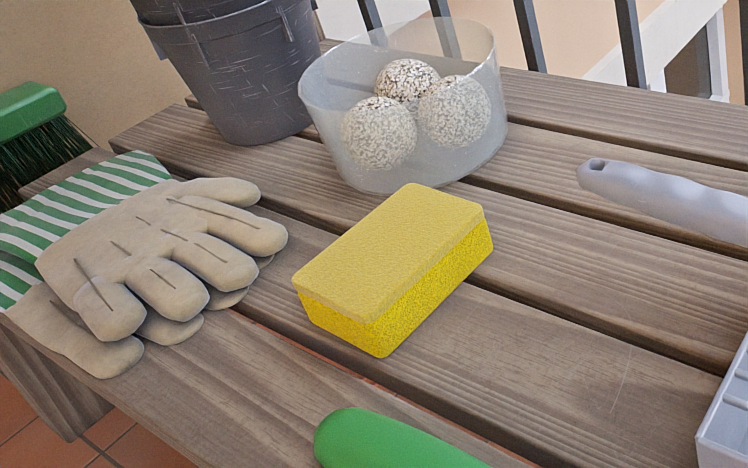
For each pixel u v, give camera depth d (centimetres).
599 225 45.2
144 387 39.5
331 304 38.2
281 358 39.8
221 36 54.3
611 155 51.5
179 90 88.4
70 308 45.5
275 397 37.5
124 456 61.2
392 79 55.5
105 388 40.0
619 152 51.6
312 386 37.8
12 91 70.4
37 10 74.9
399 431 31.4
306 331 41.3
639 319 38.2
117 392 39.5
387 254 40.6
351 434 31.7
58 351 42.8
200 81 57.0
